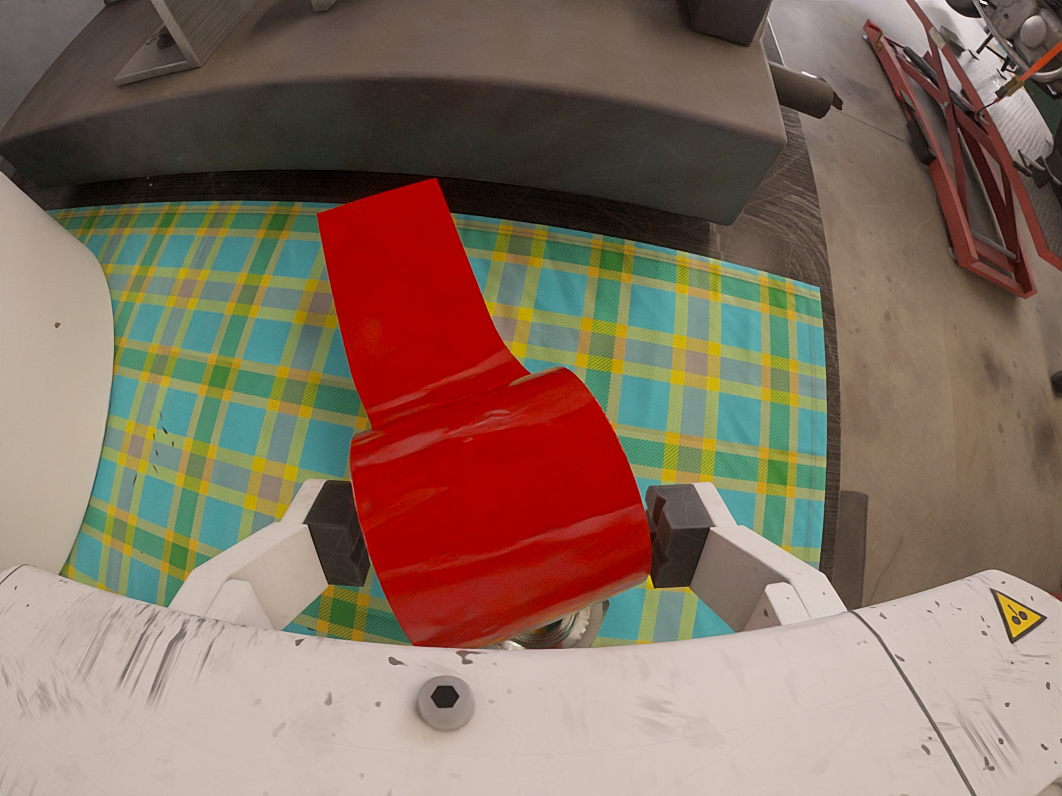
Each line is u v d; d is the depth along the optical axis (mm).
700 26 156
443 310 151
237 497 176
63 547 153
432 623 76
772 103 149
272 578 73
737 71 154
